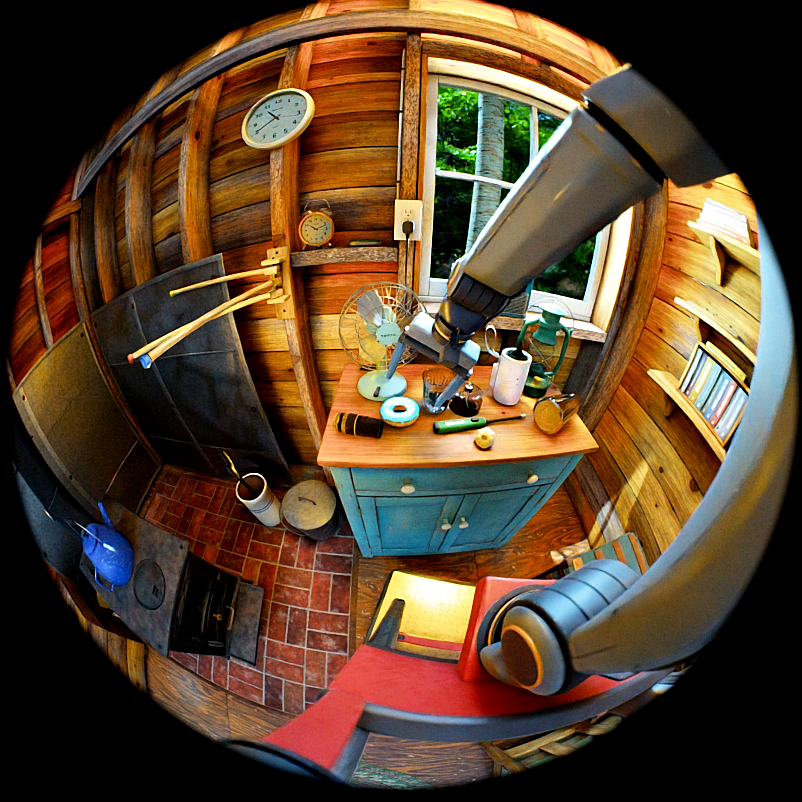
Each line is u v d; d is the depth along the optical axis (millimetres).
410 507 698
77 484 371
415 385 751
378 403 677
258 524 1106
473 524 817
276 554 984
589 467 1137
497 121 1028
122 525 386
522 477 618
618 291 666
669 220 399
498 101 879
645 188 59
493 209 1575
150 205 438
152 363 748
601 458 1044
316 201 629
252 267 744
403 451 544
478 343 981
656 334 669
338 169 565
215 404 910
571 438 572
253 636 484
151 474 1094
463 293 304
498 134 1117
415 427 607
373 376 718
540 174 111
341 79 312
